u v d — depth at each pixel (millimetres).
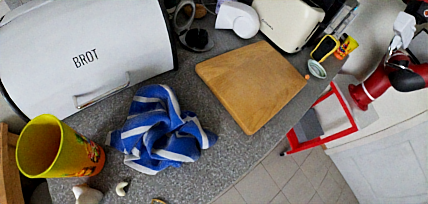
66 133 128
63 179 182
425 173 471
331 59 591
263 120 306
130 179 217
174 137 231
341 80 733
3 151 247
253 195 1041
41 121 125
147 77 309
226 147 281
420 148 514
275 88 362
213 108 319
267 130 318
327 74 506
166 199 215
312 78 461
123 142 217
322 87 451
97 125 247
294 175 1180
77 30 179
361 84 644
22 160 95
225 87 329
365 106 642
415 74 287
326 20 429
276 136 315
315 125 1113
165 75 337
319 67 487
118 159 228
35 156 118
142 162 234
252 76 365
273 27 456
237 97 322
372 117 648
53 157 151
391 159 747
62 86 191
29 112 164
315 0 422
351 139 1062
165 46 284
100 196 180
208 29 467
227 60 375
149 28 248
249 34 441
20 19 130
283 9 393
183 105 308
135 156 229
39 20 144
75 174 149
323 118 1271
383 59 469
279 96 351
